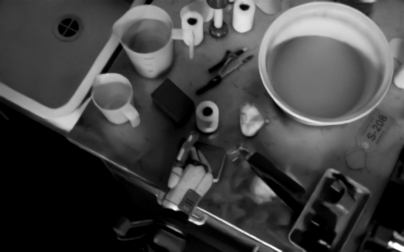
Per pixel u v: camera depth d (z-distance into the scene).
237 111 1.178
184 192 0.981
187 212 0.990
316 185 1.124
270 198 1.118
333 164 1.137
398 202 1.105
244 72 1.205
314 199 1.111
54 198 2.042
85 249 1.982
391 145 1.147
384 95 1.068
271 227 1.100
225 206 1.115
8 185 2.062
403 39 1.220
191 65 1.213
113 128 1.172
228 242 1.586
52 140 2.073
